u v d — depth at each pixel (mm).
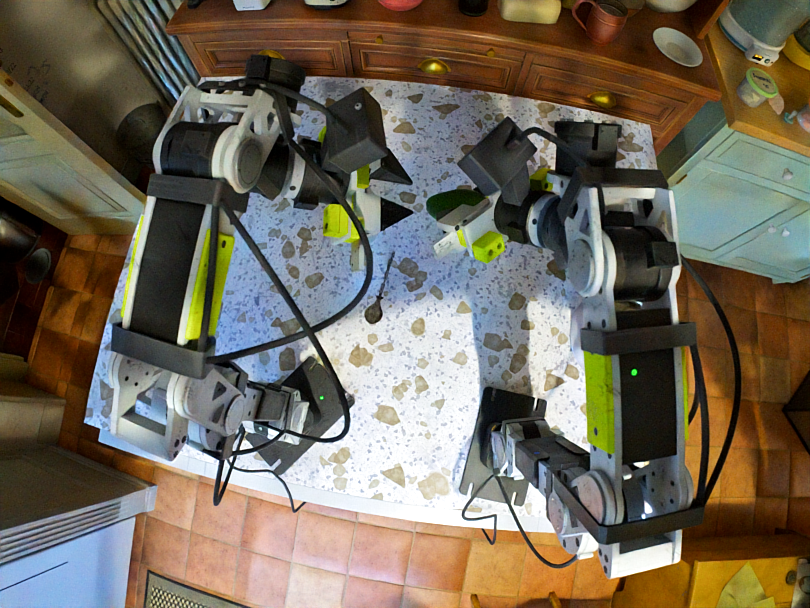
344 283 779
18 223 1535
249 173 282
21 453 1173
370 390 723
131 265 267
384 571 1282
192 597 1240
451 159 852
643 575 1086
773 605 788
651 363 252
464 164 358
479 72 934
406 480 678
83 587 939
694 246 1392
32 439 1279
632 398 250
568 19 812
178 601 1233
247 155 272
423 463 686
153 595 1236
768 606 790
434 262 787
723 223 1187
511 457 498
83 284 1611
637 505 287
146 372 301
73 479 1142
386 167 441
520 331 747
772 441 1344
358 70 982
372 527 1329
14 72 970
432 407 713
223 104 296
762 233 1157
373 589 1264
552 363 729
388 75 987
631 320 256
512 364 730
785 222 1054
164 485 1369
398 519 1336
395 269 785
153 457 692
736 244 1279
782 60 801
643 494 293
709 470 1332
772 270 1389
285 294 273
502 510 658
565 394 712
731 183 968
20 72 992
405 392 721
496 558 1286
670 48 784
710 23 755
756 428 1366
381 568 1286
